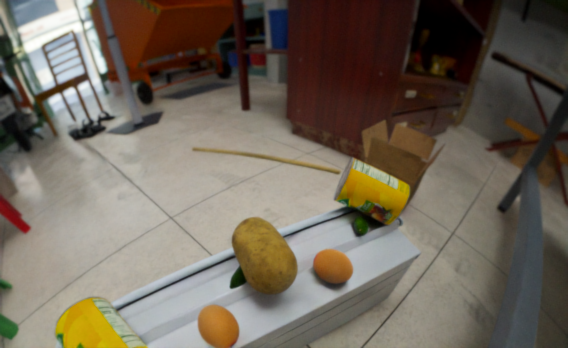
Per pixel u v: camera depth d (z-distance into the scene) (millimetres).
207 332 252
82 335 203
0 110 901
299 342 394
